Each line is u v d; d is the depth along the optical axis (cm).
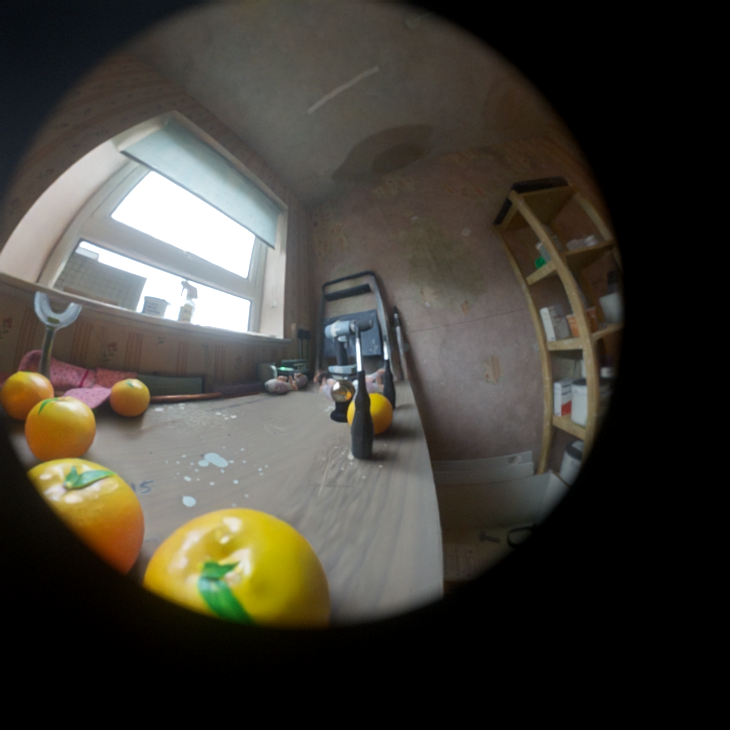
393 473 8.0
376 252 88.3
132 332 24.6
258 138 71.0
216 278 68.6
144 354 26.1
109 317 19.9
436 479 31.4
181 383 27.7
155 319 28.4
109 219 28.0
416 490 5.4
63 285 14.8
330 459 11.8
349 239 103.5
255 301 88.2
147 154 28.7
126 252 34.5
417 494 5.0
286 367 58.3
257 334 61.3
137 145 24.0
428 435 45.5
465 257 53.9
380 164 87.3
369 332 70.8
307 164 93.8
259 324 86.6
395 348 69.1
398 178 87.3
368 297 85.3
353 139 71.6
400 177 86.3
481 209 47.8
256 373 49.9
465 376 44.2
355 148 78.1
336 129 65.9
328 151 82.6
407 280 73.0
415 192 77.2
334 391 23.3
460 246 56.1
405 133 58.7
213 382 40.5
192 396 26.2
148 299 35.4
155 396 20.1
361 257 94.3
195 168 49.0
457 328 52.0
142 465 5.8
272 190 91.2
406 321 68.9
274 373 47.5
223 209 63.1
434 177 68.6
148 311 34.7
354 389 23.0
